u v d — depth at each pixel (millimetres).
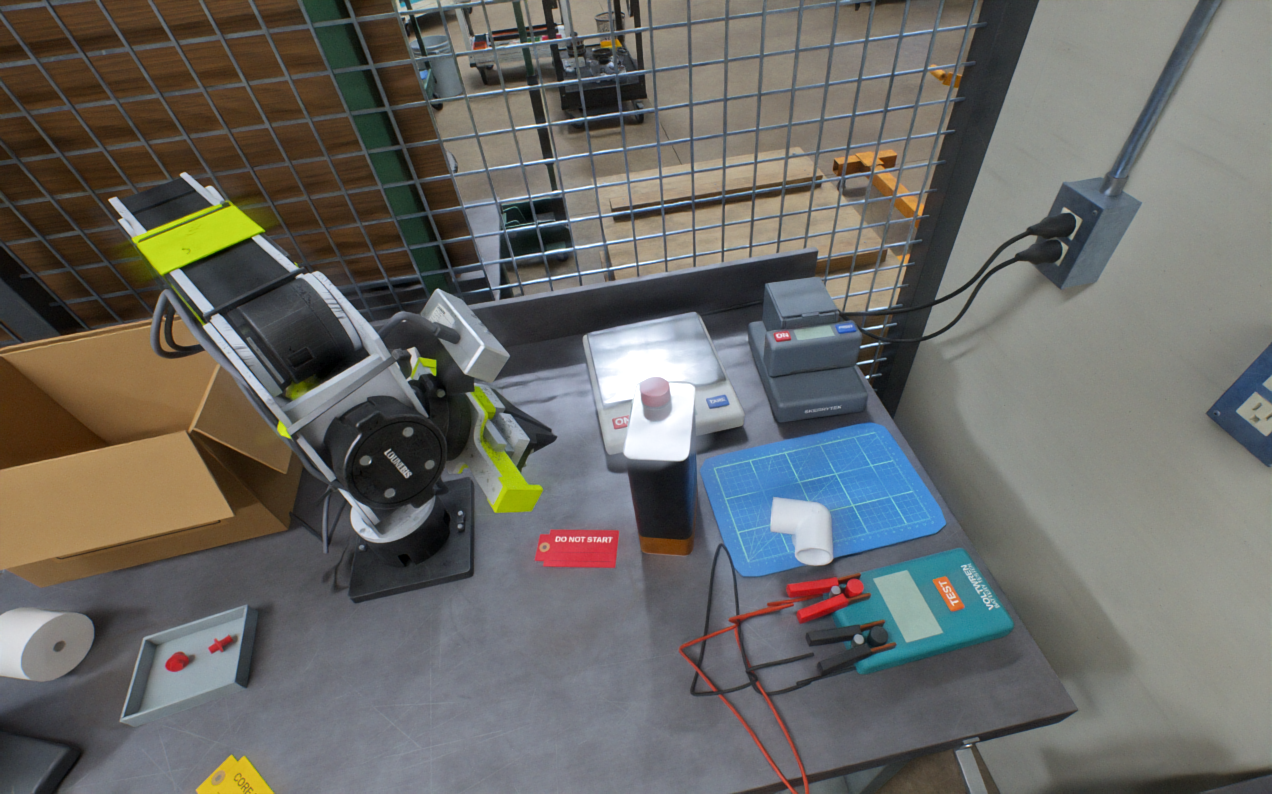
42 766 563
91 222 874
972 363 1065
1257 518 629
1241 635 669
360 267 1005
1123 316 744
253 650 652
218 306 363
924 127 3526
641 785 537
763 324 919
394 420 341
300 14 744
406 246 882
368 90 784
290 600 691
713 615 642
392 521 653
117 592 715
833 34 782
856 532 696
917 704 567
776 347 794
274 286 362
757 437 812
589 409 872
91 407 821
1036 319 891
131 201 475
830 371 836
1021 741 1130
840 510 719
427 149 889
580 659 620
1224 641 691
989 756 1256
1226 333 626
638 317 993
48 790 559
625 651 622
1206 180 617
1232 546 661
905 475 747
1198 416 672
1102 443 812
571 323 975
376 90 811
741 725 565
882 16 5165
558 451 820
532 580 687
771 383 831
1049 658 1005
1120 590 828
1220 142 598
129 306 978
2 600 719
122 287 952
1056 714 553
